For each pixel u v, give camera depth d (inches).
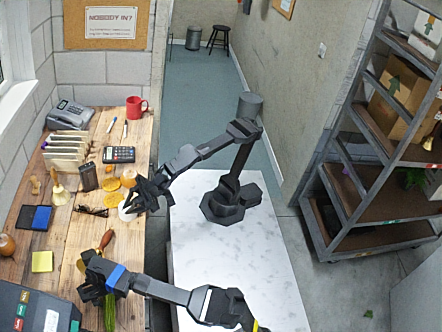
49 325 22.02
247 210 53.16
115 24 48.56
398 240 80.53
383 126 57.73
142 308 30.94
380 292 75.13
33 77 43.22
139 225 39.54
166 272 71.29
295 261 80.27
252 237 48.97
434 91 38.72
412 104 50.62
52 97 53.58
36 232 34.53
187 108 127.12
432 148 59.03
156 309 63.30
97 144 49.75
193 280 41.32
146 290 24.11
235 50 173.46
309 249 84.09
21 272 29.61
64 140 44.55
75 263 33.00
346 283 76.62
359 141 79.31
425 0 49.69
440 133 65.36
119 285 23.48
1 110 35.89
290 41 94.31
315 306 70.22
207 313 23.83
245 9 143.64
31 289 23.61
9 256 30.56
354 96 63.69
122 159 47.36
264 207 54.37
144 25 49.89
